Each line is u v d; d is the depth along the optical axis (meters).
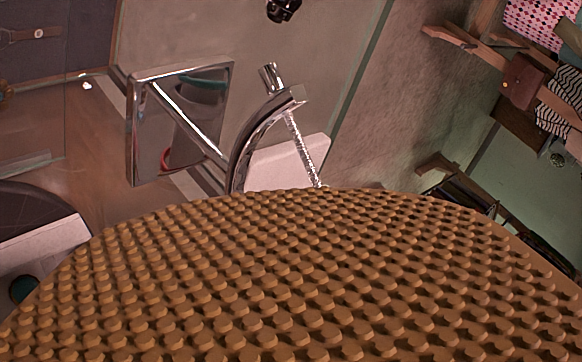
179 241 0.089
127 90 0.226
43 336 0.053
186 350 0.052
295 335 0.054
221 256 0.082
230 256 0.082
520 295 0.058
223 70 0.257
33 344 0.051
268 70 0.183
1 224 0.199
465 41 2.440
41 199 0.215
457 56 3.039
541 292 0.057
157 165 0.271
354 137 2.709
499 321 0.051
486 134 5.570
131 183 0.265
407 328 0.054
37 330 0.055
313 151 0.391
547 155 5.055
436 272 0.068
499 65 2.334
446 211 0.098
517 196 5.526
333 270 0.073
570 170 4.852
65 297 0.065
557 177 5.015
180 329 0.057
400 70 2.544
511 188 5.568
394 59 2.403
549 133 4.444
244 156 0.218
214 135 0.292
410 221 0.093
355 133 2.681
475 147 5.552
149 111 0.237
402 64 2.511
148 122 0.242
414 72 2.698
